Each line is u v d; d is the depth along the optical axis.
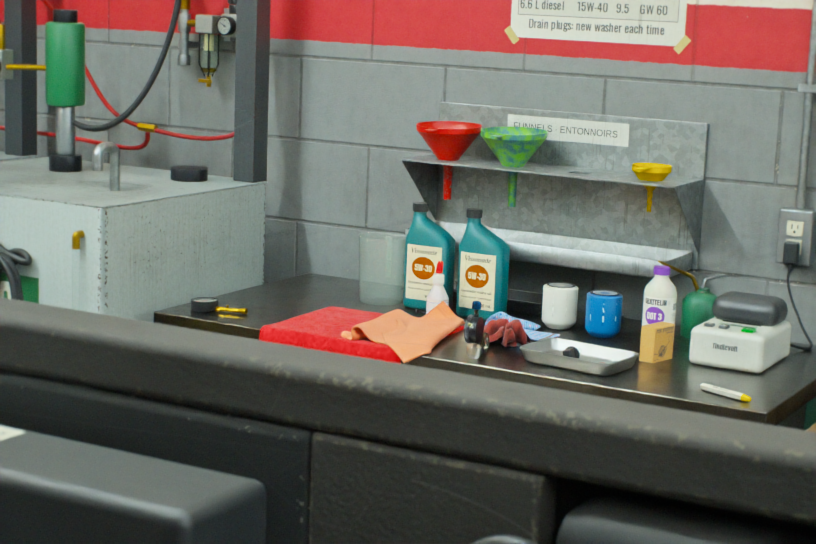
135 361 1.087
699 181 3.519
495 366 3.122
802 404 3.066
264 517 1.012
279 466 1.041
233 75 4.121
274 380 1.033
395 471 0.998
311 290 3.804
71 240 3.493
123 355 1.091
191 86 4.190
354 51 3.938
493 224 3.807
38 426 1.138
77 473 1.006
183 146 4.230
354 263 4.024
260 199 3.951
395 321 3.419
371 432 1.003
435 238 3.579
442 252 3.577
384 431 0.998
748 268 3.532
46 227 3.522
